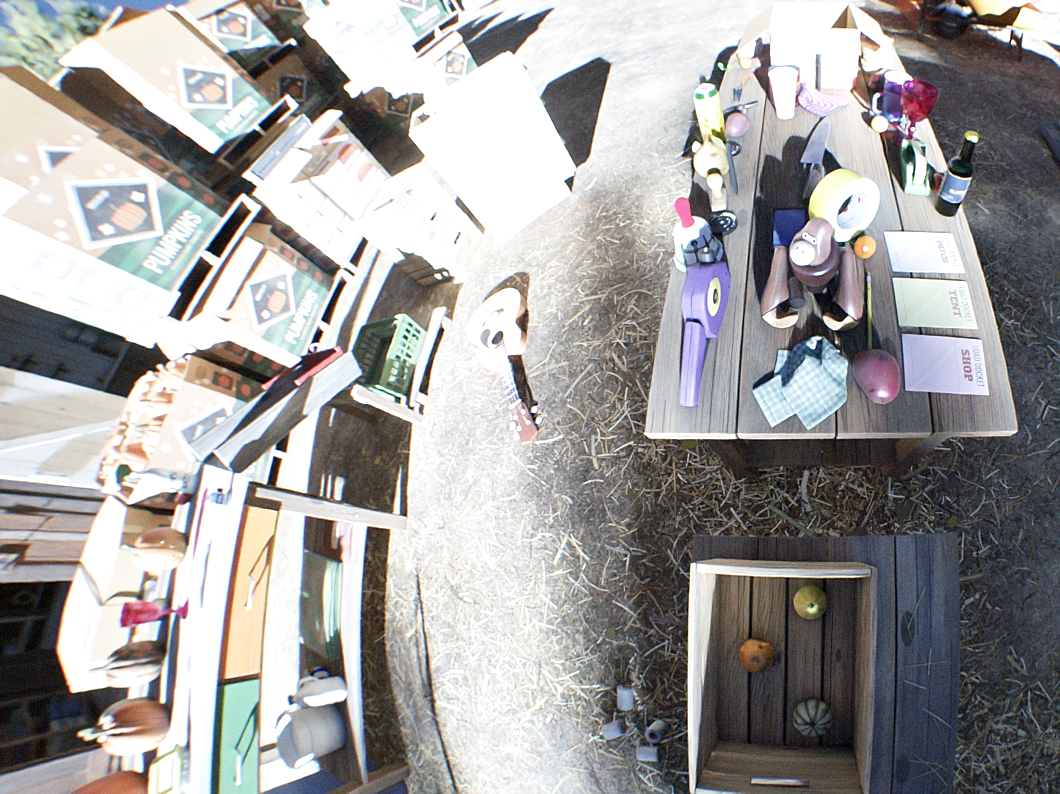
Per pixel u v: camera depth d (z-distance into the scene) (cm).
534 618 118.3
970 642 114.1
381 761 85.8
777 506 132.1
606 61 270.2
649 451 139.5
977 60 251.8
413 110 229.3
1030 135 207.0
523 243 180.8
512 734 100.8
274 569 114.2
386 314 173.4
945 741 67.4
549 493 134.5
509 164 150.7
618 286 165.4
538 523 130.6
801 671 73.8
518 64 112.2
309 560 90.0
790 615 78.1
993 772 95.8
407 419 138.4
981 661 111.5
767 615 78.1
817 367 60.5
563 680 110.6
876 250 71.0
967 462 135.2
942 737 67.9
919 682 72.9
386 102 206.8
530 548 127.3
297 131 109.7
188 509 46.8
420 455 140.4
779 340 64.8
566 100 243.6
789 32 75.9
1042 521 126.7
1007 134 205.5
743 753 63.0
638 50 273.5
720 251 70.3
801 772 56.4
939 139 199.7
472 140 125.8
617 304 161.9
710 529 129.9
